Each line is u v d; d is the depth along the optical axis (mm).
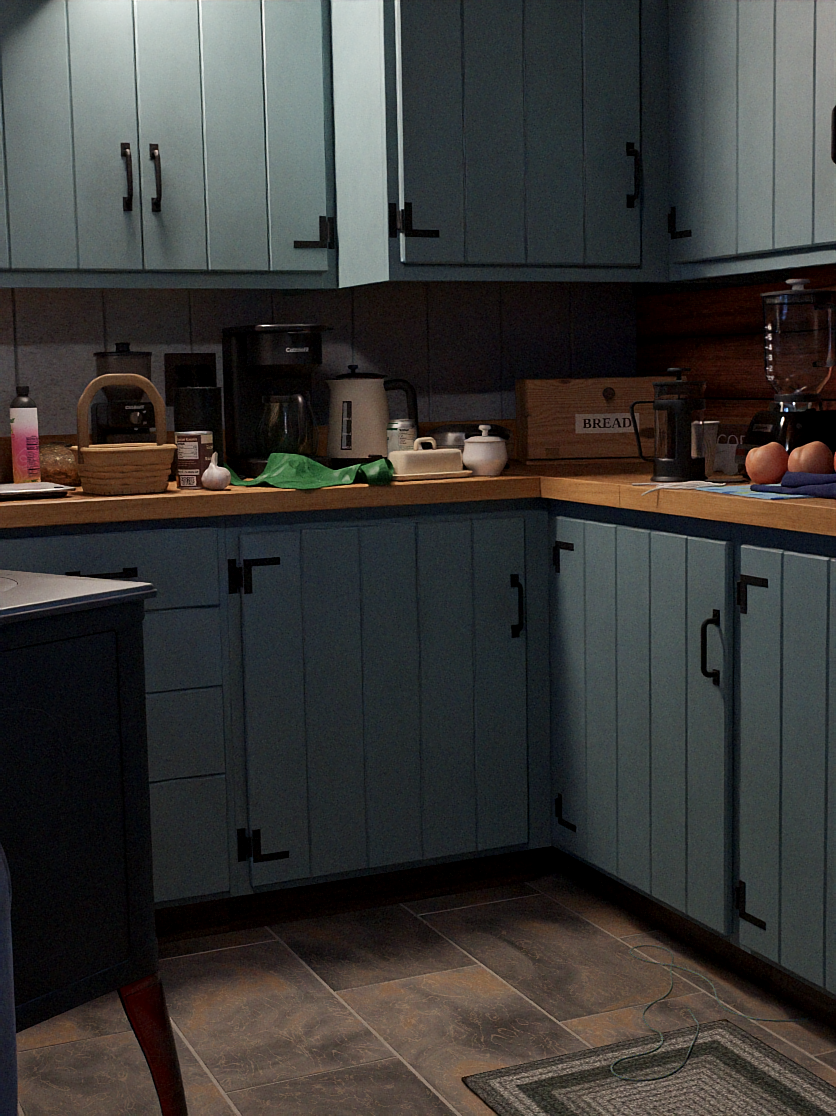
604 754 3158
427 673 3243
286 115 3302
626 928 3195
